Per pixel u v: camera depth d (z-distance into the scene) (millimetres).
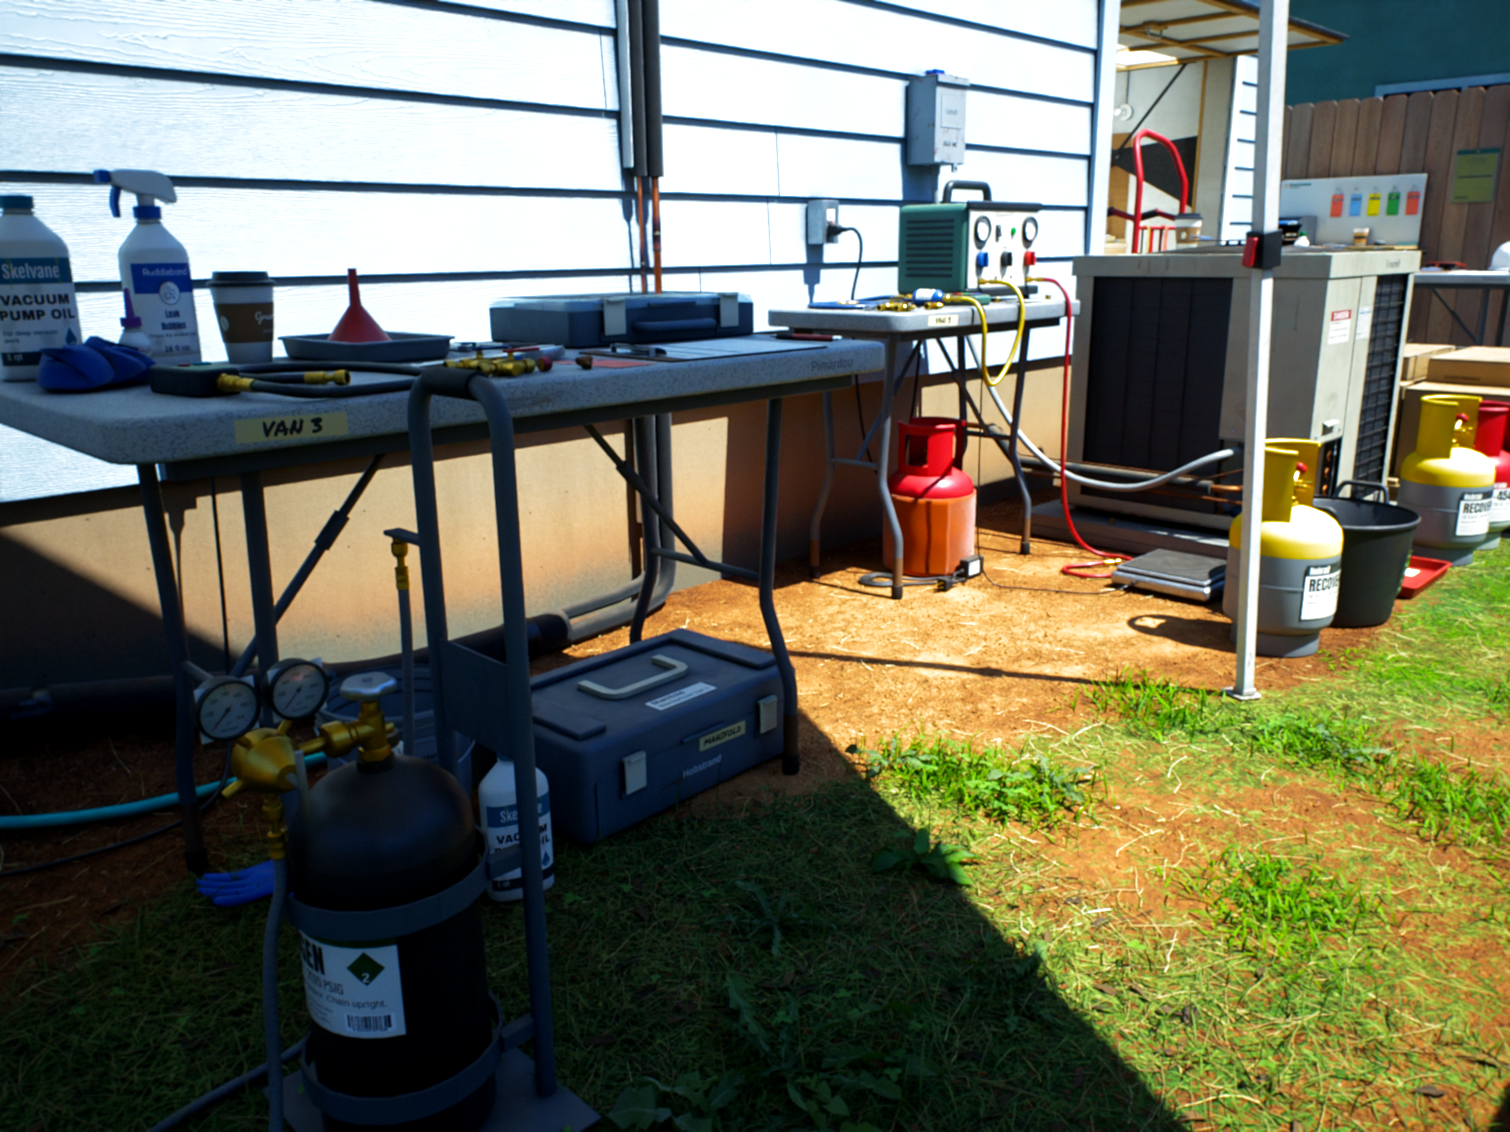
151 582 2151
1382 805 1887
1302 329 3059
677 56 2788
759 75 2985
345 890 1049
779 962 1489
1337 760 2053
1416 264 3468
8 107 1852
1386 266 3278
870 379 3508
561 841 1806
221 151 2087
